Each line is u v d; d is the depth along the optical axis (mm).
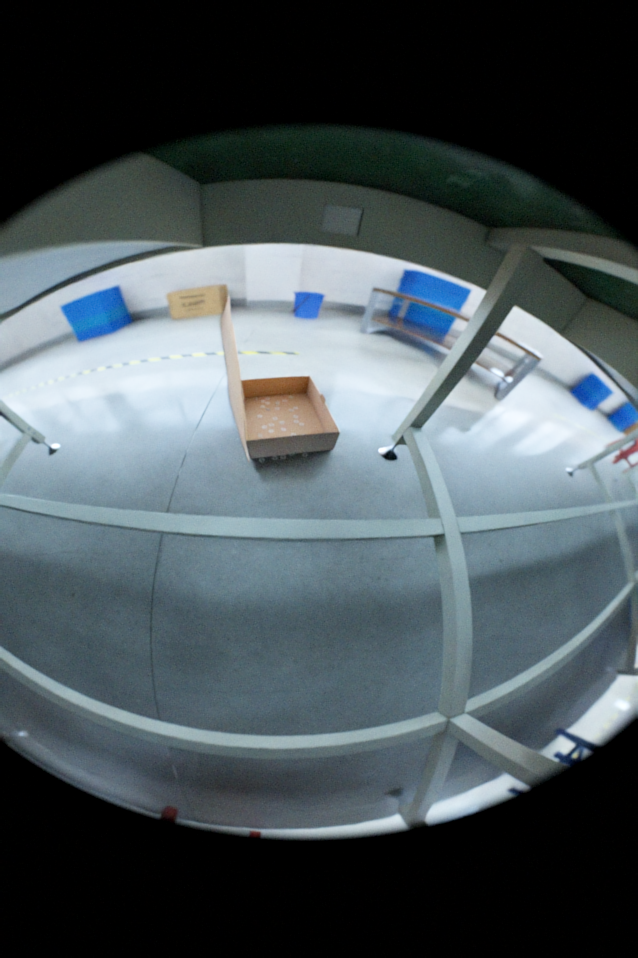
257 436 656
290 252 1029
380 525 361
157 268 1058
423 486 447
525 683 164
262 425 684
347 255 1140
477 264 157
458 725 121
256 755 107
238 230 140
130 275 1033
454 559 333
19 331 977
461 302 1179
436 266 187
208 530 330
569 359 1627
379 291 960
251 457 604
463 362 304
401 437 557
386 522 365
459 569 322
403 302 1279
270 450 590
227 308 334
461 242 124
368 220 122
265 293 1461
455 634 256
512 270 109
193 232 118
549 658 204
